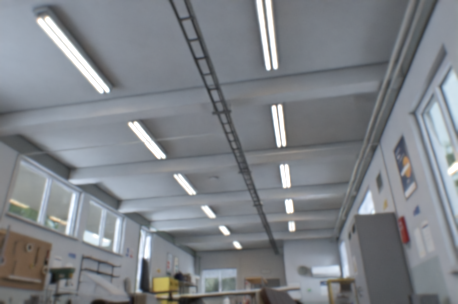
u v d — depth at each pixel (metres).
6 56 3.751
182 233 11.160
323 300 10.643
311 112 4.820
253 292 2.627
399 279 4.280
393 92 4.177
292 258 11.337
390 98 4.315
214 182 7.165
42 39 3.534
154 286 9.467
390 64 3.511
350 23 3.392
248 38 3.554
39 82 4.157
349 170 6.680
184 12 3.249
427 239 3.613
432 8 2.941
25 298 5.103
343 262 10.756
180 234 11.281
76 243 6.423
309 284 10.910
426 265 3.719
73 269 5.514
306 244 11.436
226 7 3.203
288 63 3.904
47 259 5.561
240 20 3.342
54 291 5.719
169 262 10.975
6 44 3.591
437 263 3.421
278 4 3.179
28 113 4.655
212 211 8.835
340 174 6.856
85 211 6.805
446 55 2.969
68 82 4.164
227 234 11.290
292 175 6.874
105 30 3.436
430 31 3.051
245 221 9.226
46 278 5.568
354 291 8.872
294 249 11.444
